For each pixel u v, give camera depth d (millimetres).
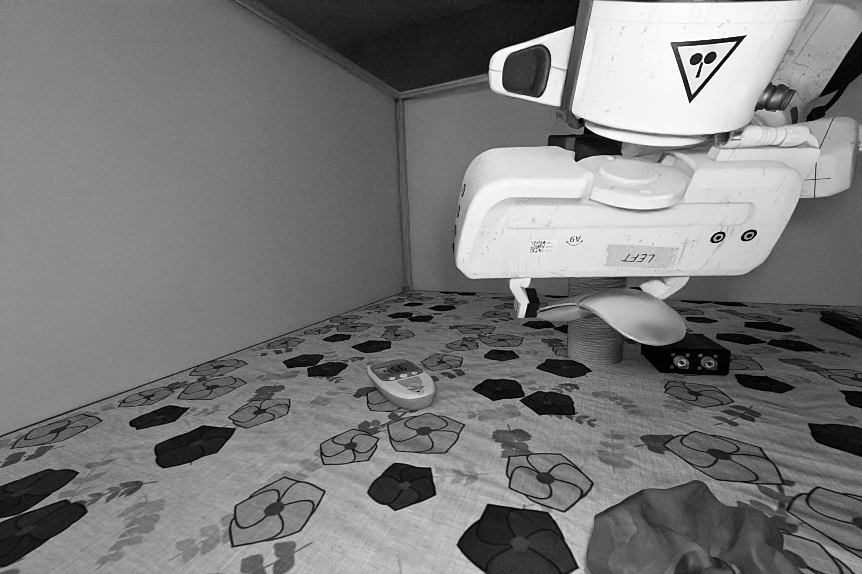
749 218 221
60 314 485
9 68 439
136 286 561
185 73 616
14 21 442
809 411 420
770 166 205
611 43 160
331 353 683
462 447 376
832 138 284
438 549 259
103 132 519
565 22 3366
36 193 461
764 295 930
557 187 196
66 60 483
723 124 163
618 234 227
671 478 320
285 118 809
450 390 508
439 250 1270
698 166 206
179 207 614
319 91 901
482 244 229
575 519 280
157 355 591
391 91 1162
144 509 310
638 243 231
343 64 950
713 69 148
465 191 227
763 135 202
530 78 202
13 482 354
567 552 253
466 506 297
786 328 723
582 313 261
